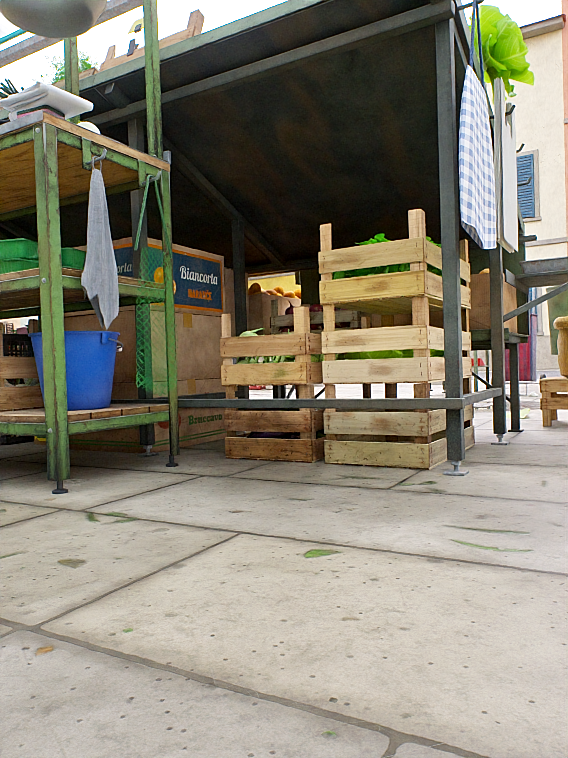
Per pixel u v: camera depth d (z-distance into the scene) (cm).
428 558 83.5
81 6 155.5
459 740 43.1
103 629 63.8
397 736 43.8
